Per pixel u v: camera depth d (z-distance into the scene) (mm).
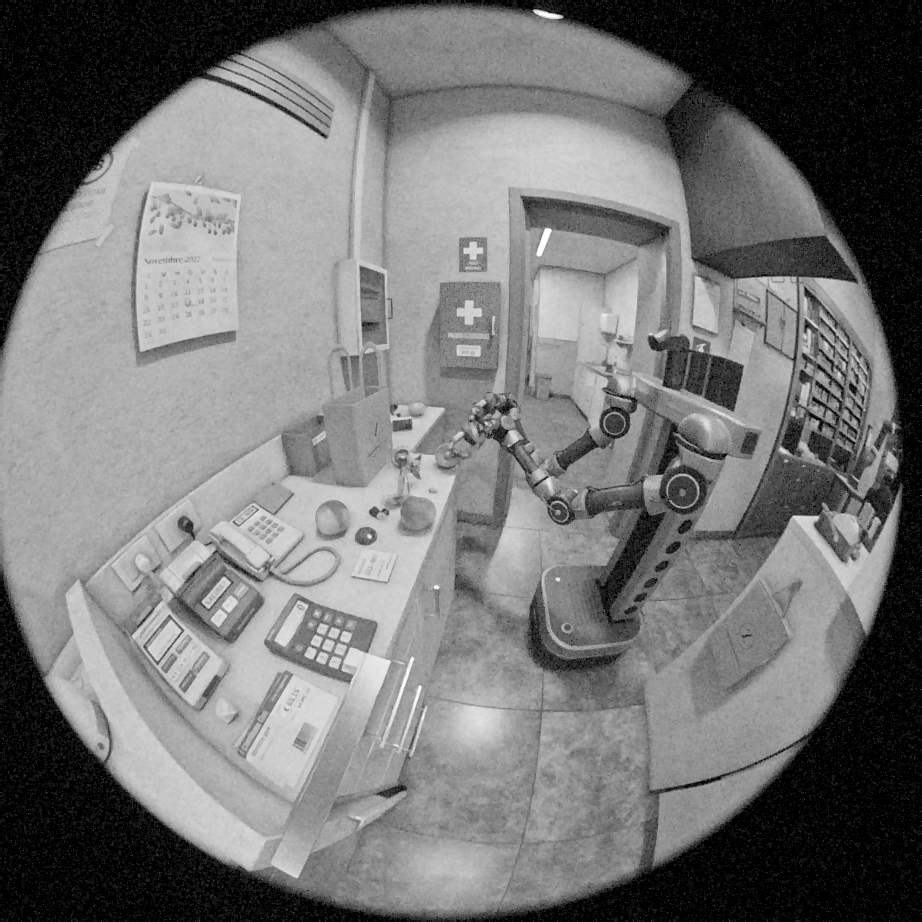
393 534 600
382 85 457
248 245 472
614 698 743
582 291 4299
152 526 350
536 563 1557
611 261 3151
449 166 898
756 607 328
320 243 754
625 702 708
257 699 234
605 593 1002
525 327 1377
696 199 521
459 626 1195
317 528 605
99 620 129
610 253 2812
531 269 4728
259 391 680
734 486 1277
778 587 283
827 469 747
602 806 292
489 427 793
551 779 479
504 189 925
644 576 745
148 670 178
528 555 1622
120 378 254
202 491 499
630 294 3091
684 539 652
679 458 474
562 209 971
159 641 211
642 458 1423
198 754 84
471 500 1845
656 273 1075
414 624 563
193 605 292
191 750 81
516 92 491
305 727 217
